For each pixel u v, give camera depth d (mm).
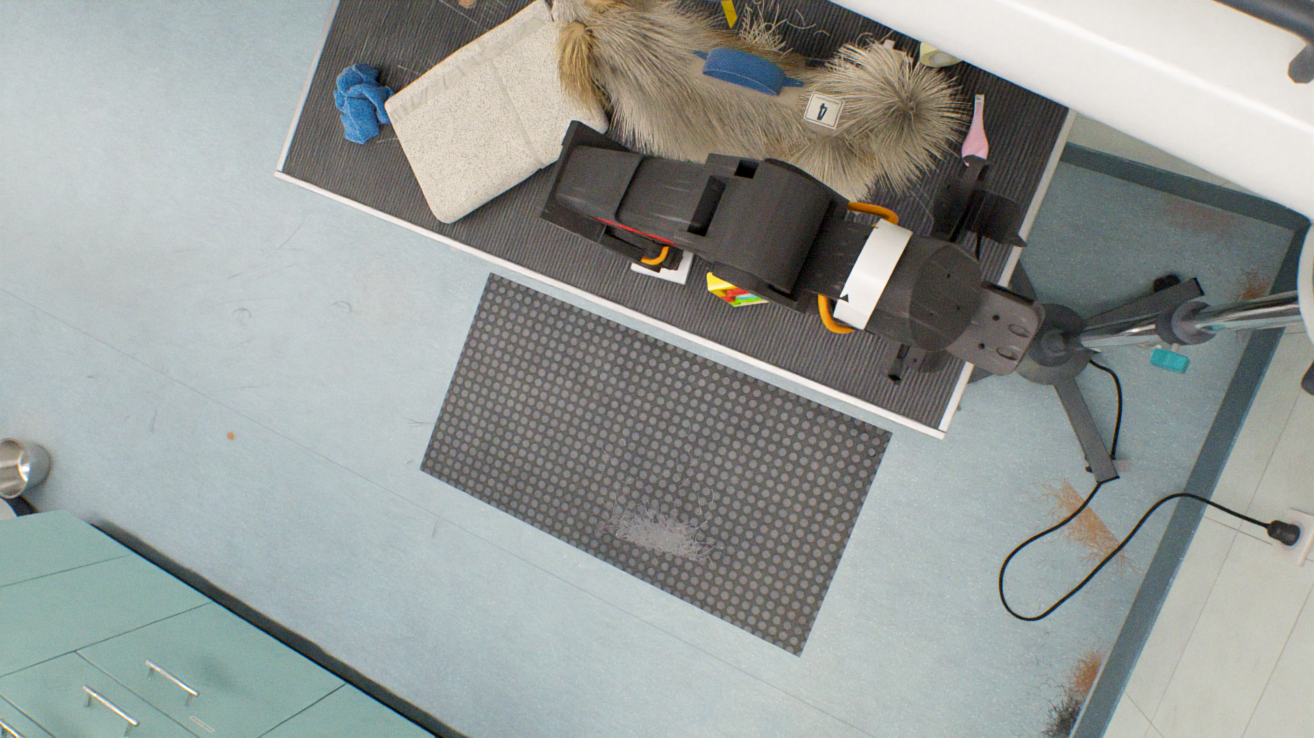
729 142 858
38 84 2451
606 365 1891
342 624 2085
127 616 1880
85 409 2357
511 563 1953
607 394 1889
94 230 2365
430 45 1139
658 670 1842
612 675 1873
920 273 379
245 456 2186
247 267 2201
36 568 1921
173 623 1922
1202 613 1320
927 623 1680
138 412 2298
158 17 2318
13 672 1567
